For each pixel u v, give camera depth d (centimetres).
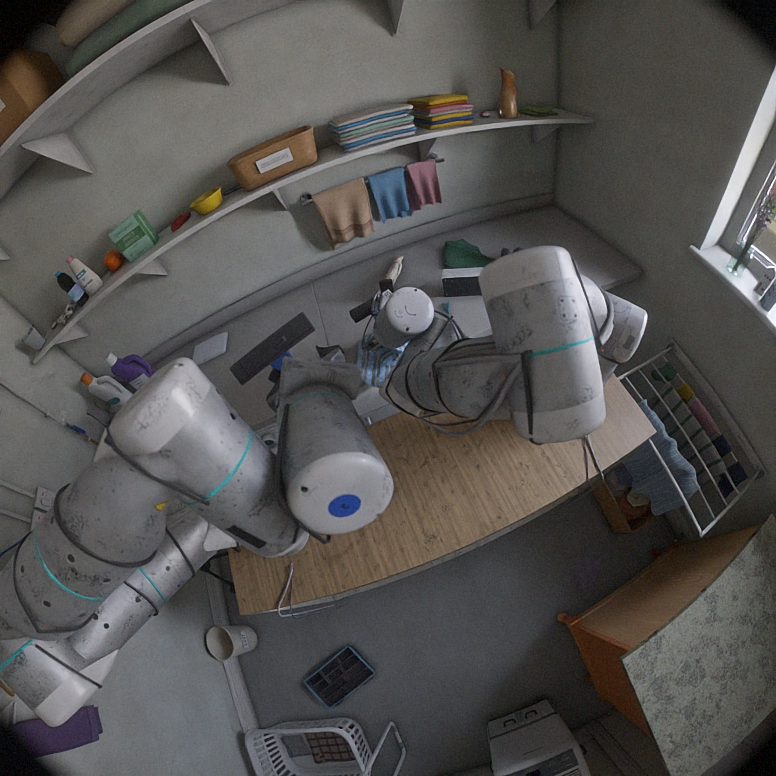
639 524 110.4
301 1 42.2
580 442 78.2
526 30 58.5
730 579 45.6
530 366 25.7
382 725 97.7
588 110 75.4
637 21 34.1
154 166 67.1
